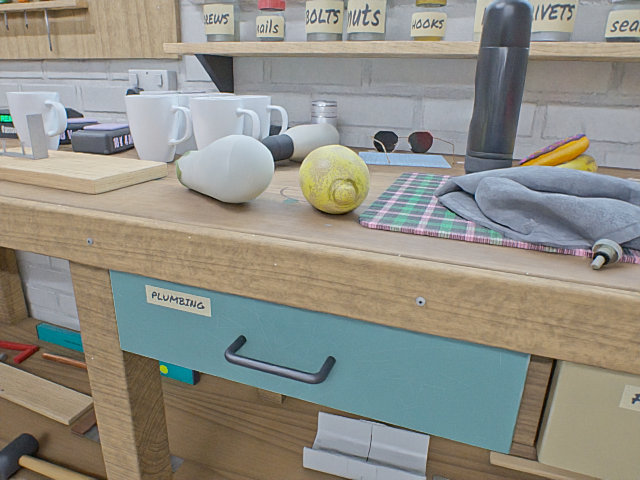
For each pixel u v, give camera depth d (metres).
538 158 0.675
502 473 0.986
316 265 0.389
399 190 0.582
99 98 1.206
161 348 0.525
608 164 0.838
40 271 1.509
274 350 0.467
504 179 0.439
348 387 0.448
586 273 0.350
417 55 0.802
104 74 1.177
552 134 0.856
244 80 1.044
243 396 1.211
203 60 0.939
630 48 0.654
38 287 1.539
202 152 0.500
